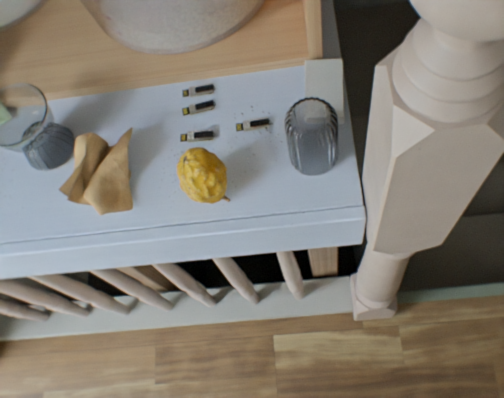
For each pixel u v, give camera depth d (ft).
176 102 2.473
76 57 2.587
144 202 2.299
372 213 1.957
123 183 2.292
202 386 4.079
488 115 1.230
